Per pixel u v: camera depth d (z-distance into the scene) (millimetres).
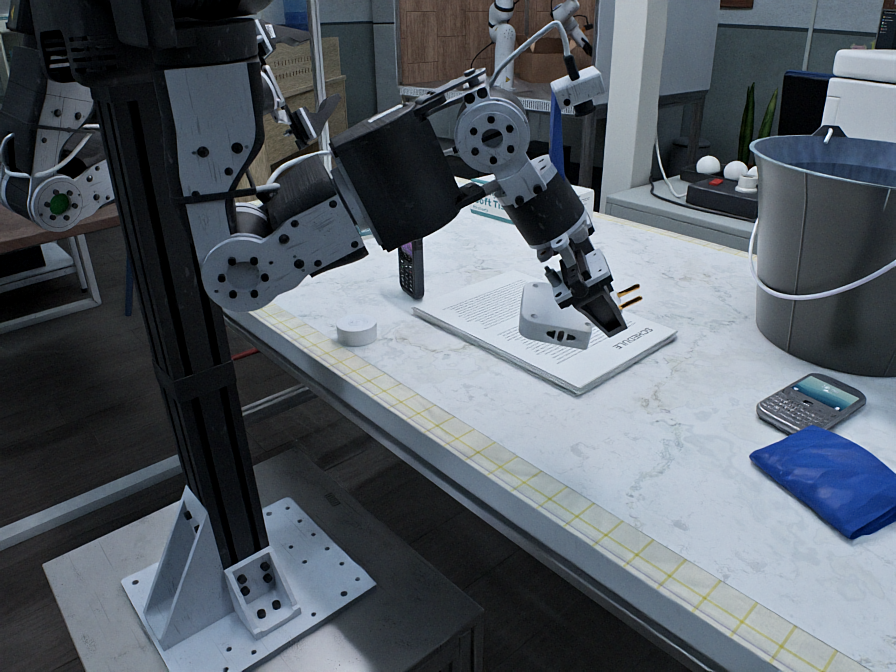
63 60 528
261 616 721
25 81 567
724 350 788
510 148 458
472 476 604
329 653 702
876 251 639
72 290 2912
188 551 734
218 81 386
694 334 828
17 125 573
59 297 2840
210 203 423
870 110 1042
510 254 1107
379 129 437
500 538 1496
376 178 456
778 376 729
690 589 461
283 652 702
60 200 617
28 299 2828
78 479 1692
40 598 1325
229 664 676
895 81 1002
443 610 755
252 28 393
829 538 498
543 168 491
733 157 4123
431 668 722
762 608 442
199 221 427
